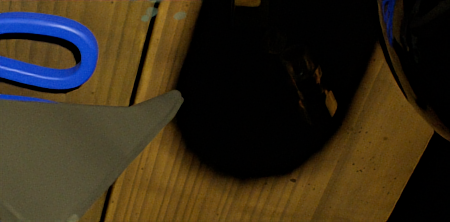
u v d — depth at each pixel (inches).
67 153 4.04
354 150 15.30
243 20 12.73
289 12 13.42
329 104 13.96
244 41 13.70
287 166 15.42
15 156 3.63
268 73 14.12
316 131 14.96
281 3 13.31
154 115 5.44
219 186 15.60
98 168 4.18
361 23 13.64
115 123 4.81
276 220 16.26
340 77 14.28
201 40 13.63
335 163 15.46
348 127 14.96
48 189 3.63
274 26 13.37
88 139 4.36
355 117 14.83
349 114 14.78
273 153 15.21
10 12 12.66
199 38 13.60
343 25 13.64
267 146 15.09
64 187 3.76
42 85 13.17
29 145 3.81
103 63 13.74
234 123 14.72
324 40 13.80
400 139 15.22
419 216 60.68
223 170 15.37
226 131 14.82
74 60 13.66
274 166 15.40
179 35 13.54
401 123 14.99
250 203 15.93
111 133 4.66
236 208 15.98
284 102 14.52
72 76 13.08
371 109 14.75
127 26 13.35
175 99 6.05
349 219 16.38
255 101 14.46
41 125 4.06
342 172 15.61
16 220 3.25
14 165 3.57
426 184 58.78
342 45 13.88
